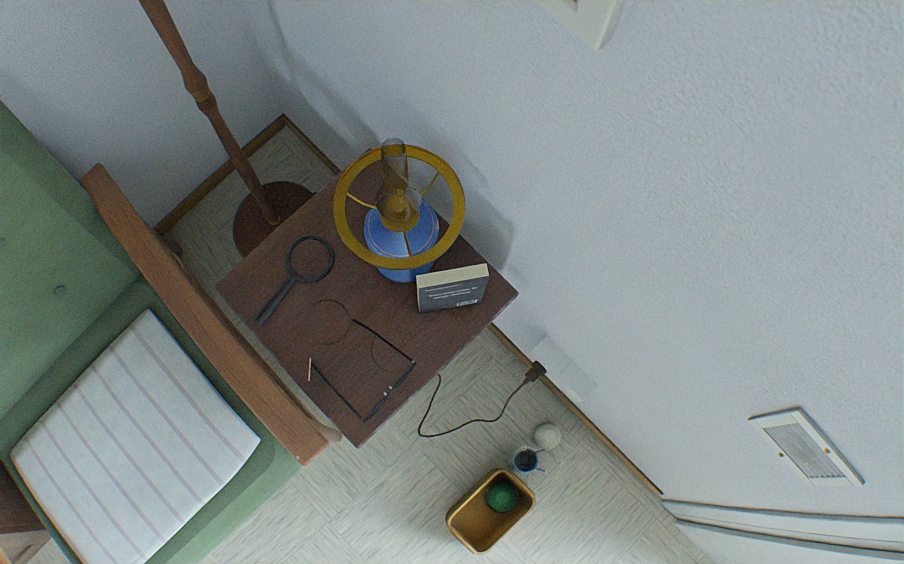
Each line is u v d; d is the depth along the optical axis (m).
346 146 1.576
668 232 0.725
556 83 0.687
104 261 1.239
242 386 1.071
